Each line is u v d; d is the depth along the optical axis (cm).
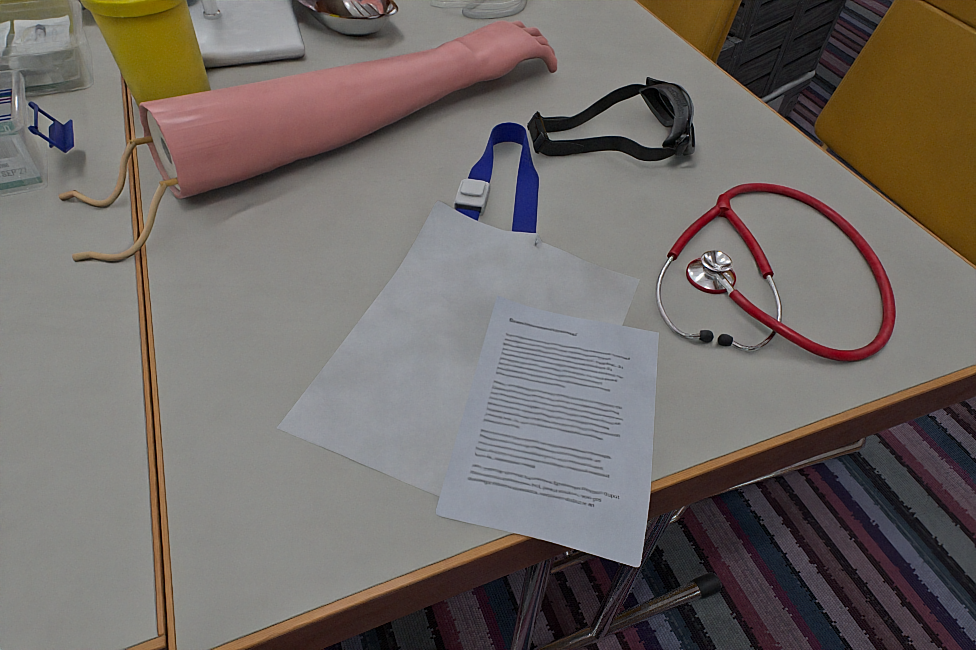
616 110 80.9
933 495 129.1
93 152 72.0
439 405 51.1
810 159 74.8
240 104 63.8
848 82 110.7
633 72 87.3
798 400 52.5
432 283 59.8
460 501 45.8
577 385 52.7
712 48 115.4
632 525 45.6
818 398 52.7
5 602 40.9
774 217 67.8
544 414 50.8
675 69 88.1
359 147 74.2
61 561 42.6
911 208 103.2
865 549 121.4
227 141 62.8
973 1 92.1
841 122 112.6
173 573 42.2
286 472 47.1
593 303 58.9
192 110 61.6
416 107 75.8
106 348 54.2
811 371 54.5
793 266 62.9
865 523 124.7
